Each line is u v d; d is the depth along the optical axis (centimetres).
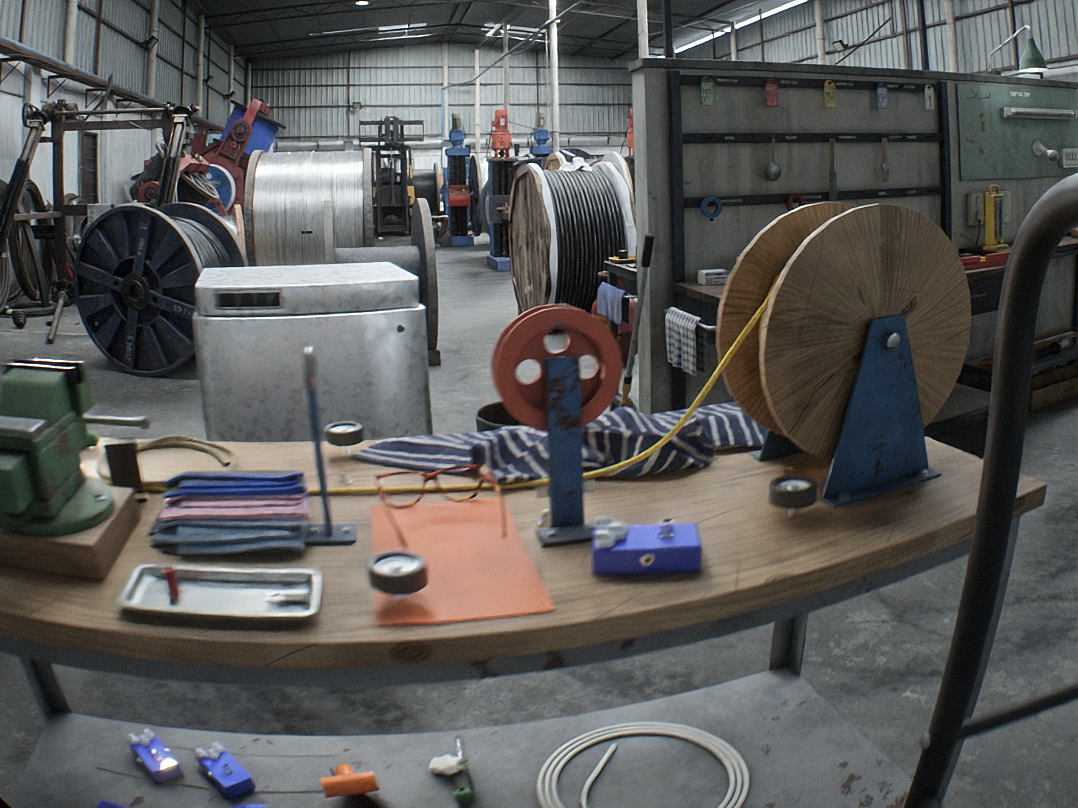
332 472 99.6
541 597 66.7
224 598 60.5
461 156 1524.7
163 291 442.8
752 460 103.6
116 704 122.0
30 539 56.4
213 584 62.9
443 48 2761.9
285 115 2620.4
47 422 63.1
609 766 102.2
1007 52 1167.9
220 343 206.6
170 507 73.6
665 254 313.7
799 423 88.0
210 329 205.9
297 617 57.8
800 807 85.5
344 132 2675.2
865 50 1588.5
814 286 88.8
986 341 362.7
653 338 311.4
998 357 45.3
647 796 93.2
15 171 633.4
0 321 558.9
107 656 51.3
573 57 2913.1
